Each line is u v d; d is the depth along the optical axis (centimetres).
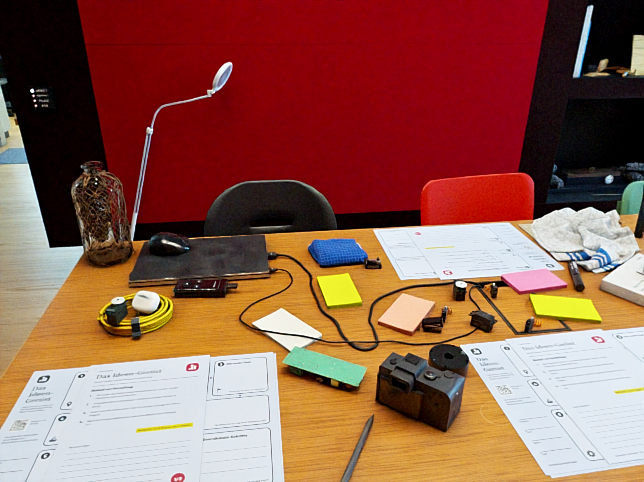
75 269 121.5
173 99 213.6
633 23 272.2
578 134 301.2
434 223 162.4
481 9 216.7
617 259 126.1
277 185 159.0
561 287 114.8
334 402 81.1
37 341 95.3
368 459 70.9
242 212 158.1
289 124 225.5
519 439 74.4
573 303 107.3
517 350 93.6
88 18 196.1
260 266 119.4
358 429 75.9
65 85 205.5
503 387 84.5
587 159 309.4
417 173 245.0
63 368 88.2
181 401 80.7
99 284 115.1
